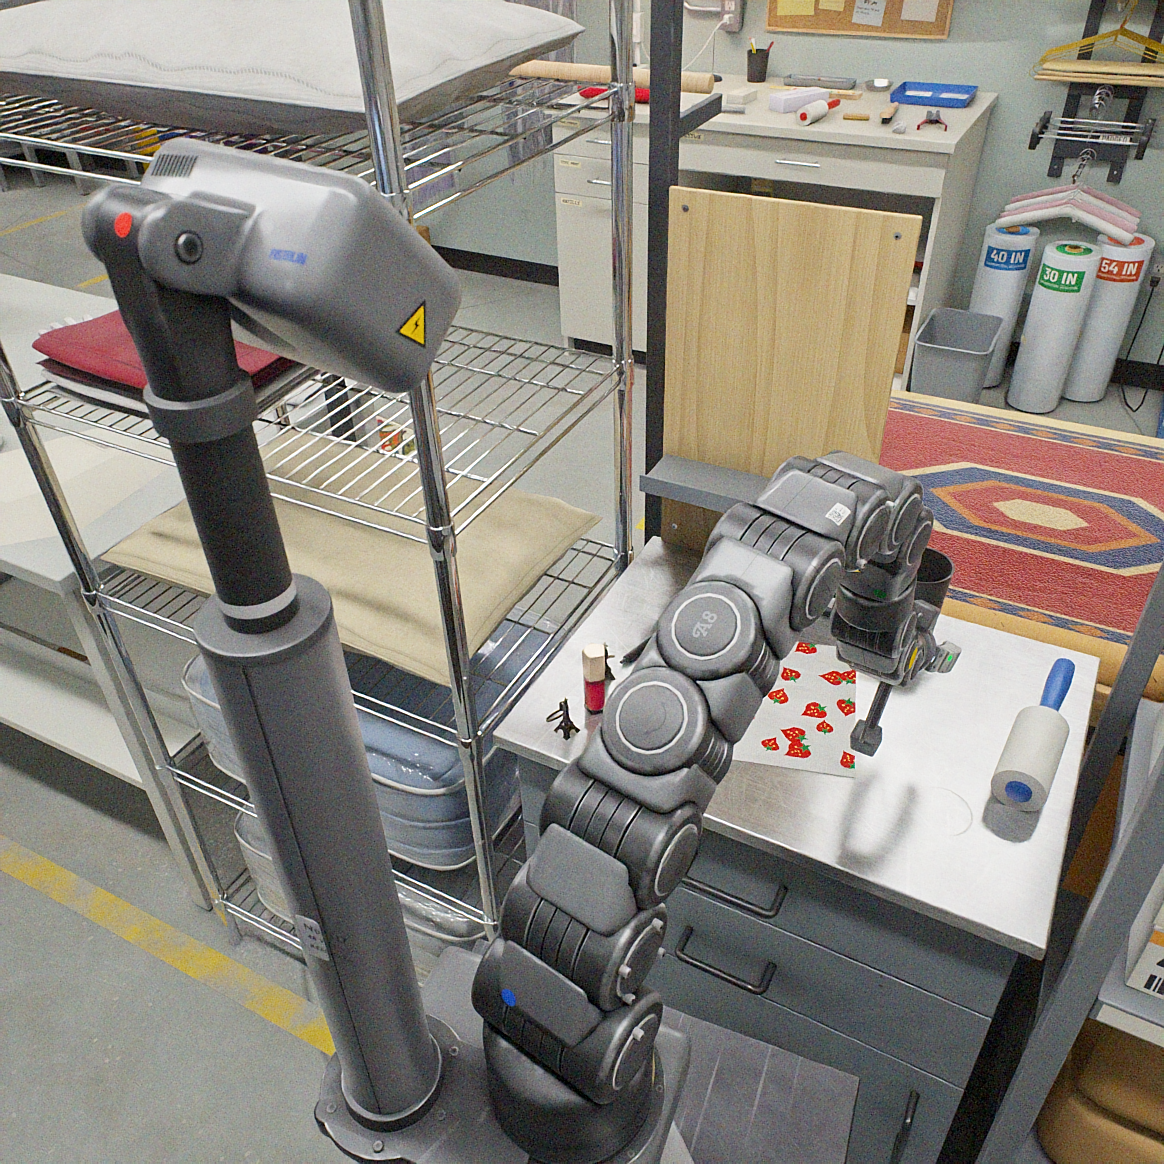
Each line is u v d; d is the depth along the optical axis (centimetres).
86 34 94.5
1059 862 95.1
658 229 129.2
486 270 469.3
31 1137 167.7
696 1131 77.1
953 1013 102.1
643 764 51.2
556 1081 54.6
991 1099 154.3
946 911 91.5
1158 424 338.3
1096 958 85.9
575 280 375.5
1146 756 110.4
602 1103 53.2
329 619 39.2
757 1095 79.1
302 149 91.6
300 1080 173.4
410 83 85.4
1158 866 77.6
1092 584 146.2
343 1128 59.4
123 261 29.8
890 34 338.6
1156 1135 101.8
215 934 196.3
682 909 115.0
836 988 109.2
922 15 331.6
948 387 319.4
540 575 133.9
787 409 117.7
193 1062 176.5
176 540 136.2
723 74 369.0
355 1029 53.2
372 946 49.6
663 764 50.8
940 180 297.9
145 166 607.1
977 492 166.2
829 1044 115.8
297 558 129.9
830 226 103.8
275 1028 180.8
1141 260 324.4
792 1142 76.4
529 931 52.8
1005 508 162.3
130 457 166.9
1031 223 350.8
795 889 103.2
